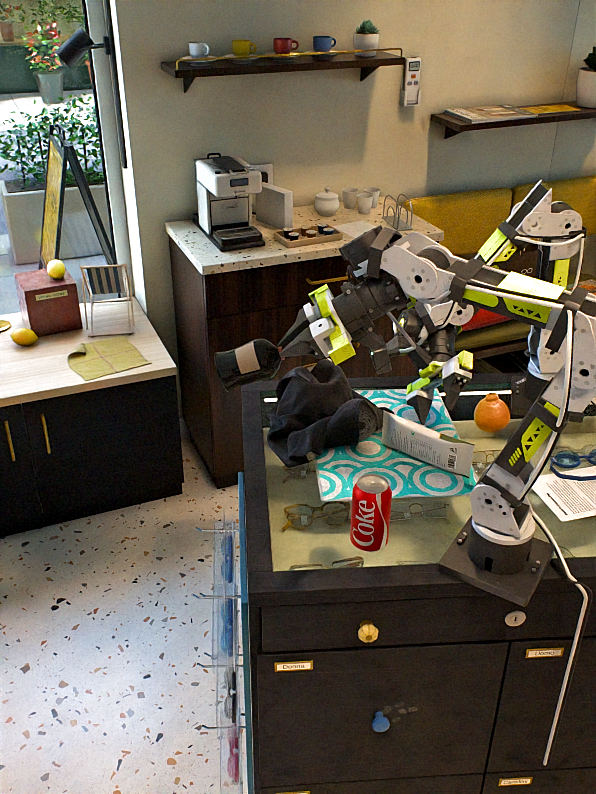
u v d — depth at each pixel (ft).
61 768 6.290
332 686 4.345
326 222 8.866
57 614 7.667
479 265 3.541
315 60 8.199
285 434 5.139
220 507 9.077
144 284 9.087
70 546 8.499
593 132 10.514
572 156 10.567
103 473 8.535
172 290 9.256
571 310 3.207
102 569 8.199
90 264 15.526
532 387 5.402
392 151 9.504
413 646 4.247
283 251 8.069
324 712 4.448
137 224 8.738
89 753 6.400
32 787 6.156
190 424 9.772
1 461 8.001
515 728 4.645
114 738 6.515
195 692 6.900
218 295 7.970
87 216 15.495
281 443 5.063
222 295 7.987
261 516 4.445
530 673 4.411
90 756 6.377
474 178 10.135
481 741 4.683
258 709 4.397
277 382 5.752
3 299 14.047
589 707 4.596
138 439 8.501
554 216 4.746
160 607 7.748
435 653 4.273
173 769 6.281
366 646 4.207
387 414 4.934
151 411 8.397
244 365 3.791
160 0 7.767
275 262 7.997
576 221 4.772
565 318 3.239
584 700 4.562
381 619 4.113
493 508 3.867
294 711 4.425
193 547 8.492
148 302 9.211
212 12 7.998
